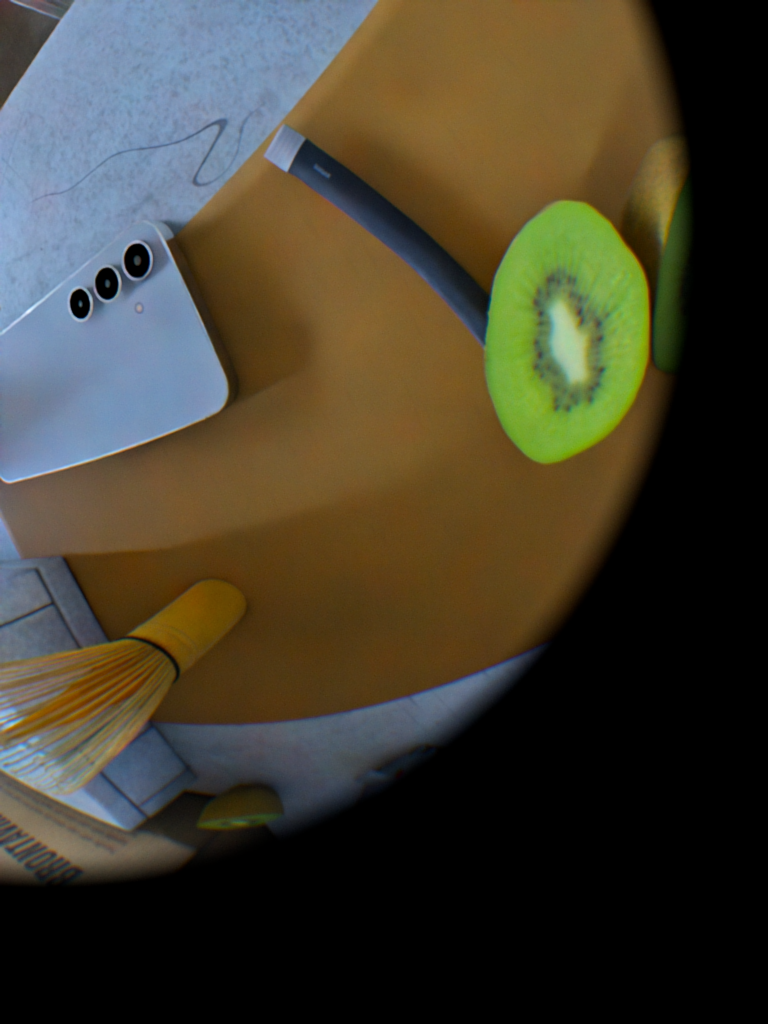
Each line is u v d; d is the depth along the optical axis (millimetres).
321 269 115
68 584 178
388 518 82
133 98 170
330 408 108
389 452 89
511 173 63
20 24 1747
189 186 152
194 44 148
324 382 111
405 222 90
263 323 129
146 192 166
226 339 138
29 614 158
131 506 163
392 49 92
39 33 1653
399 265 95
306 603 94
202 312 140
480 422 65
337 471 102
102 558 172
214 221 144
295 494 111
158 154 162
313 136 116
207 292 145
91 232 186
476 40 67
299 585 99
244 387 132
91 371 173
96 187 185
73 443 179
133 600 155
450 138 80
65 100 199
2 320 231
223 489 132
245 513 124
